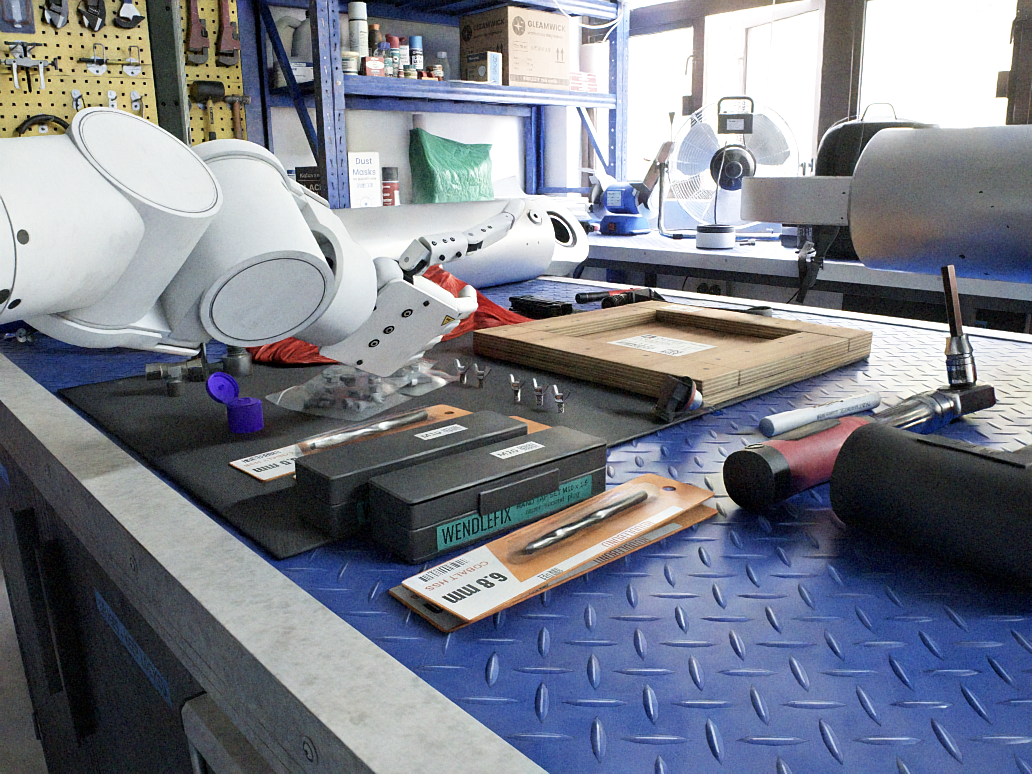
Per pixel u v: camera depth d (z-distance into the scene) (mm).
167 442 631
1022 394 738
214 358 943
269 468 567
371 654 348
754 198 933
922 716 303
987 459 401
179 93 741
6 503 1104
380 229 1201
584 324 961
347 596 403
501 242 1393
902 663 337
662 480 519
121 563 503
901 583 404
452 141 3369
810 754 286
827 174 2259
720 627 369
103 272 360
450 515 441
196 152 447
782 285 2378
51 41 2525
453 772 277
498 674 338
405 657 351
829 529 468
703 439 630
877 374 820
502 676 336
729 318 973
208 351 983
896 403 717
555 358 825
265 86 3060
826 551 441
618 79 3552
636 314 1020
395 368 608
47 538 884
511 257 1422
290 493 525
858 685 324
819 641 356
